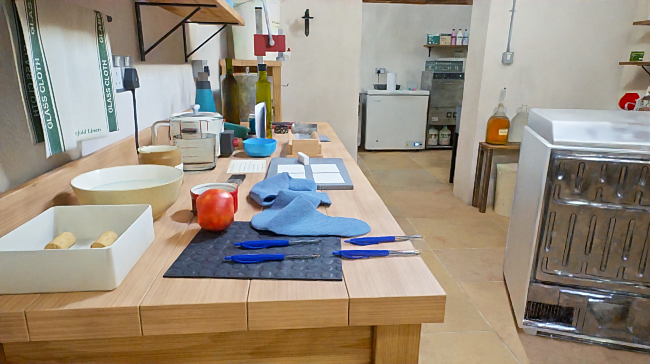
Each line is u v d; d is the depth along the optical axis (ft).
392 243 2.279
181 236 2.342
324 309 1.747
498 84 11.342
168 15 5.367
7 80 2.280
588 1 10.949
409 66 20.661
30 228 1.992
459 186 12.784
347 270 1.973
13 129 2.314
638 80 11.044
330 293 1.773
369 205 2.890
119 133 3.724
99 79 2.659
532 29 11.018
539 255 6.018
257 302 1.711
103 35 2.803
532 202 6.146
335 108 11.134
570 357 5.932
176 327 1.709
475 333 6.412
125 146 3.581
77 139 2.526
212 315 1.709
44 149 2.599
